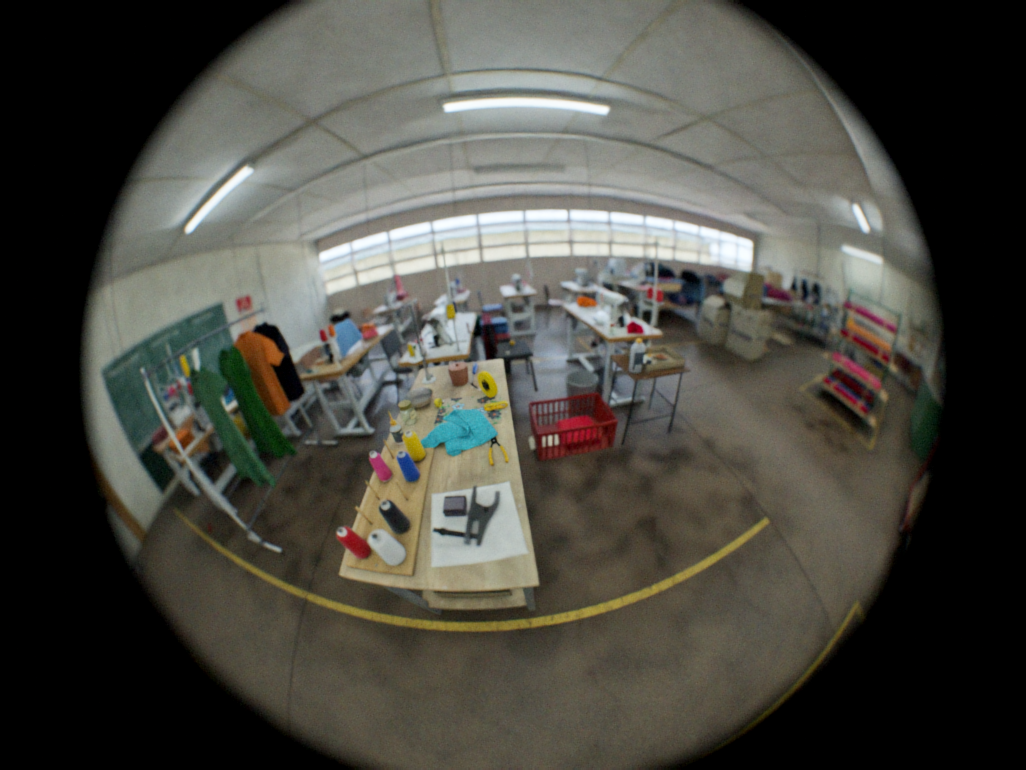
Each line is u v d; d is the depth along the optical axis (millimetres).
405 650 567
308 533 1091
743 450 1412
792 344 3095
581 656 551
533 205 5380
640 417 2053
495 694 397
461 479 714
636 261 6224
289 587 677
